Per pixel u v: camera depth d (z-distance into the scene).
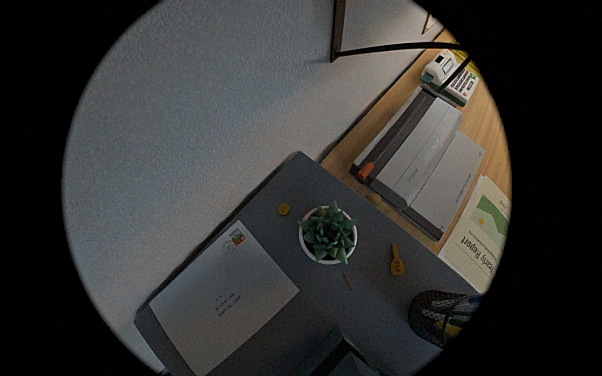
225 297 0.315
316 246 0.252
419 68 0.674
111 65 0.108
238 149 0.277
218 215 0.353
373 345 0.267
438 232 0.441
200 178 0.255
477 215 0.465
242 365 0.275
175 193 0.236
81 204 0.147
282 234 0.343
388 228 0.327
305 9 0.198
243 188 0.359
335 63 0.320
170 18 0.117
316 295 0.303
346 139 0.593
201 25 0.137
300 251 0.330
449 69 0.606
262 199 0.371
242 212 0.366
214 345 0.288
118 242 0.208
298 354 0.275
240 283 0.321
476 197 0.482
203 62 0.160
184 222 0.288
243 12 0.154
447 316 0.190
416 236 0.472
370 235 0.327
